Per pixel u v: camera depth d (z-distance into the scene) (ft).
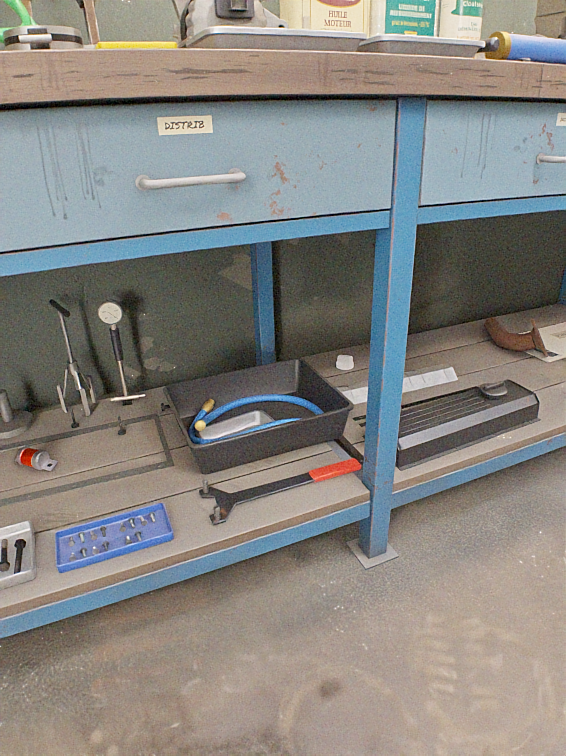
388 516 3.204
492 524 3.575
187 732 2.373
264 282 4.265
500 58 2.191
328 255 4.750
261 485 3.124
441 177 2.333
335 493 3.074
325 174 2.103
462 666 2.629
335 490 3.099
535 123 2.418
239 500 3.005
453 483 3.376
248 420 3.749
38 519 2.930
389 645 2.764
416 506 3.779
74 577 2.537
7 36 1.797
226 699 2.519
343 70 1.852
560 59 2.308
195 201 1.940
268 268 4.226
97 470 3.348
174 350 4.528
